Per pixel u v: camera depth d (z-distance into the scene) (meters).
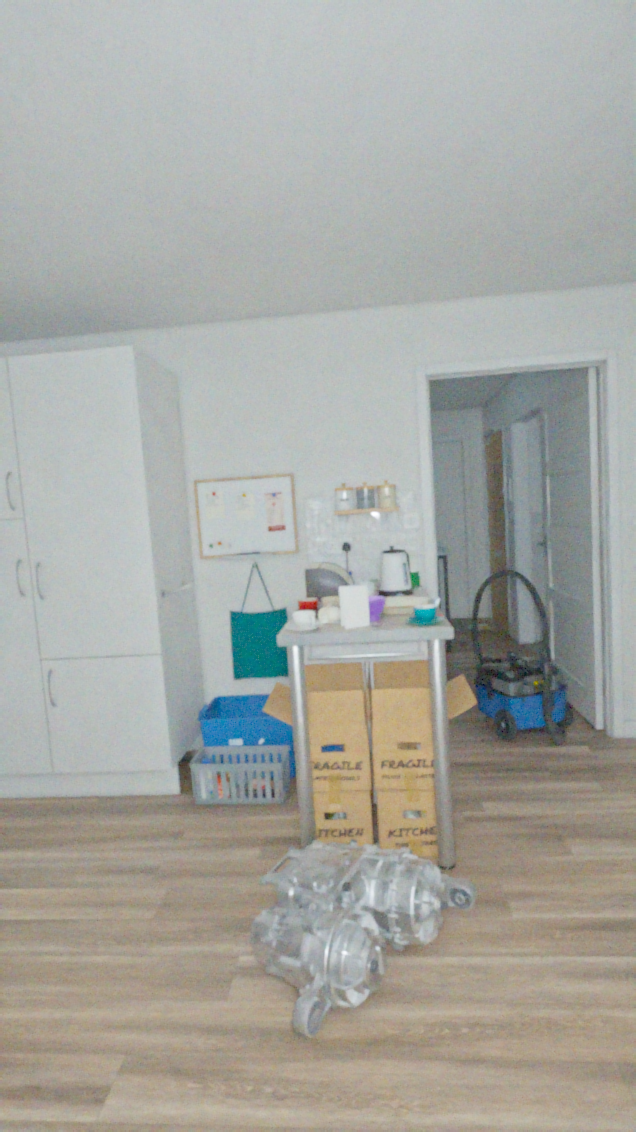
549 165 1.893
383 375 3.141
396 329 3.112
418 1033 1.497
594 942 1.763
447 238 2.365
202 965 1.773
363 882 1.751
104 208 1.975
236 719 2.952
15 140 1.603
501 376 5.063
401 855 1.794
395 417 3.157
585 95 1.572
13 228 2.066
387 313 3.108
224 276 2.593
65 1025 1.591
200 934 1.907
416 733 2.205
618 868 2.103
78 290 2.642
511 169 1.901
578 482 3.439
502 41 1.369
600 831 2.341
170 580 2.950
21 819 2.747
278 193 1.953
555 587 3.988
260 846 2.392
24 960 1.842
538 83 1.515
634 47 1.414
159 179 1.829
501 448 5.777
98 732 2.835
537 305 3.042
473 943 1.790
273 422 3.214
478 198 2.069
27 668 2.833
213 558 3.317
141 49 1.323
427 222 2.220
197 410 3.241
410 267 2.628
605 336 3.030
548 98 1.574
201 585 3.338
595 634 3.286
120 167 1.754
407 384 3.135
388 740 2.218
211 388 3.223
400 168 1.855
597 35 1.369
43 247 2.219
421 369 3.108
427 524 3.186
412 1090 1.352
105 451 2.695
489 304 3.061
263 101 1.515
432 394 5.680
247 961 1.778
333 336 3.142
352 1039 1.492
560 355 3.044
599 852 2.204
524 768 2.931
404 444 3.168
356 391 3.161
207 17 1.250
